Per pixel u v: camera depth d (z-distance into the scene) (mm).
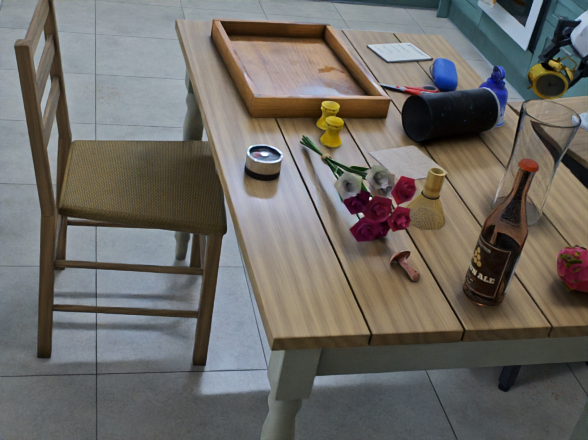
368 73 1963
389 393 2217
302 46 2143
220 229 1961
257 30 2149
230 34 2135
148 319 2318
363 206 1400
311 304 1289
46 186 1851
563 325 1342
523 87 4028
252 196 1525
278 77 1958
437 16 4881
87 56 3705
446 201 1616
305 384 1334
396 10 4884
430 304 1334
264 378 2194
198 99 1847
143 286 2434
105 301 2354
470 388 2281
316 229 1465
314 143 1734
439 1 4965
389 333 1261
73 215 1940
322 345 1242
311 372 1321
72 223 2366
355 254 1419
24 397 2017
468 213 1590
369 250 1436
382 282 1364
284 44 2136
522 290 1405
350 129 1814
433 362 1405
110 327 2268
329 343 1243
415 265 1419
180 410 2058
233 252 2641
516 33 3892
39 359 2130
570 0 3536
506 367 2256
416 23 4744
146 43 3925
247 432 2031
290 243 1418
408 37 2353
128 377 2124
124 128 3208
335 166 1572
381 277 1375
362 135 1798
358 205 1408
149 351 2214
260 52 2068
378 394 2208
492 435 2146
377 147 1762
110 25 4042
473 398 2250
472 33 4571
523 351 1441
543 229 1583
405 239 1482
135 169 2113
